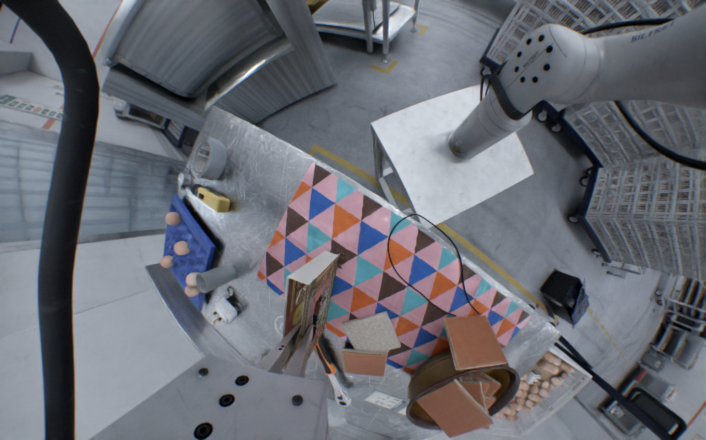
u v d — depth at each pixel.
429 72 0.989
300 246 0.293
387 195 0.980
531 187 0.896
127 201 1.831
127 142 0.745
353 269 0.277
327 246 0.283
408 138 0.381
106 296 0.190
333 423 0.294
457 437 0.356
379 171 0.821
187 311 0.348
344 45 1.093
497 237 0.980
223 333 0.367
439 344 0.255
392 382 0.277
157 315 0.300
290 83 0.937
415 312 0.261
